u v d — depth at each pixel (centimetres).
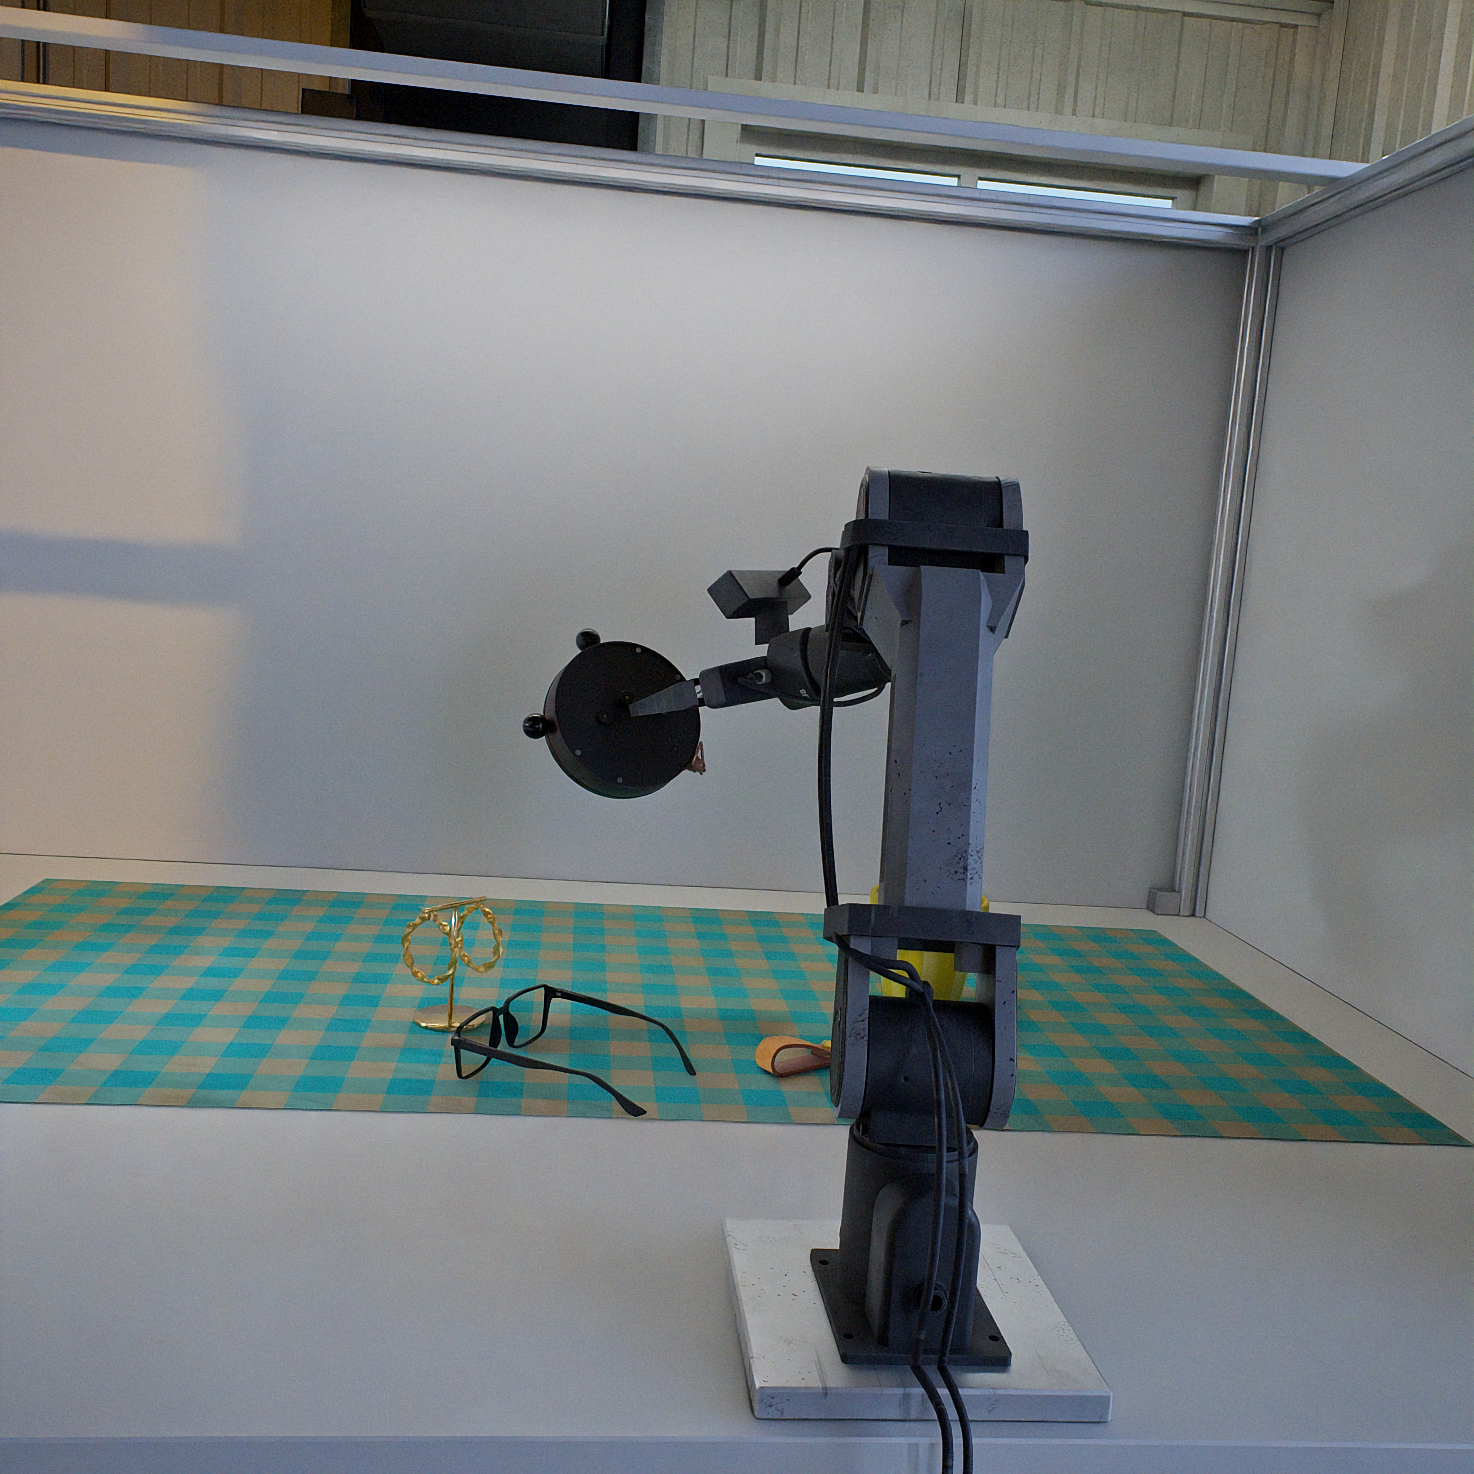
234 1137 89.2
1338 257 148.5
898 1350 66.7
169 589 155.2
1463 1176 98.0
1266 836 155.9
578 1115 96.2
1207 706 166.3
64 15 128.8
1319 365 150.9
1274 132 334.0
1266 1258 83.5
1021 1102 104.8
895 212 157.4
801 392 159.7
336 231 152.4
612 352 157.0
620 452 158.5
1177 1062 116.4
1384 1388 70.7
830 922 71.3
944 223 159.1
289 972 122.2
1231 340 164.2
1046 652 166.5
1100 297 162.0
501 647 159.7
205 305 151.9
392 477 156.2
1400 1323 77.2
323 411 154.6
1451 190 129.6
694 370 158.2
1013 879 169.6
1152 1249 83.4
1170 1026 125.8
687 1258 78.1
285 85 311.1
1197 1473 65.2
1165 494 165.7
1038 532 164.6
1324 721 145.3
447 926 108.8
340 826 160.3
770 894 164.5
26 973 117.0
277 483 155.0
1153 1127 101.9
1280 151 333.7
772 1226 79.1
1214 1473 65.3
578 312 156.1
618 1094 96.1
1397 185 133.9
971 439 162.5
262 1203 80.8
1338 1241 86.5
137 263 150.7
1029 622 165.9
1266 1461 65.5
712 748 163.7
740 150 329.5
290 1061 102.1
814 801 165.8
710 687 111.2
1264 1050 121.2
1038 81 326.8
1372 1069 118.9
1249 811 160.1
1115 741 168.8
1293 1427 66.8
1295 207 152.1
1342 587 143.5
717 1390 66.0
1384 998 131.9
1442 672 126.2
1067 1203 88.7
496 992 121.0
